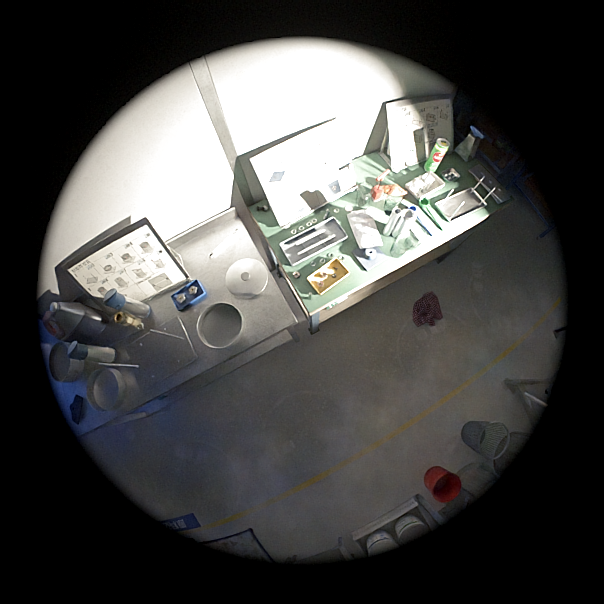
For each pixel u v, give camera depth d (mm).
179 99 611
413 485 1461
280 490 1501
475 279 1872
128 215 873
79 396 930
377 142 1216
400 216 953
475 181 1167
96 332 1001
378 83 871
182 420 1666
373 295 1876
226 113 731
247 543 1308
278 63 647
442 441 1535
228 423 1650
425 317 1785
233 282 1067
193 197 974
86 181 654
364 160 1232
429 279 1892
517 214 2045
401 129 1065
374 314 1831
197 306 1054
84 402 943
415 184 1156
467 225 1087
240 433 1626
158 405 1450
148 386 941
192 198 976
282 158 945
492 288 1841
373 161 1227
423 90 989
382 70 812
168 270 1027
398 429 1581
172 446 1612
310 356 1762
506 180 2175
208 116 710
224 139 814
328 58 692
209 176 925
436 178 1169
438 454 1511
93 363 997
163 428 1652
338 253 1073
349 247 1079
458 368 1676
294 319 1014
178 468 1563
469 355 1698
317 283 1023
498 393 1600
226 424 1648
